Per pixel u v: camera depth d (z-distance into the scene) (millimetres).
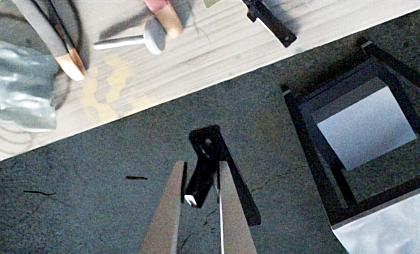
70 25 519
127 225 1964
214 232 1946
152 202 1879
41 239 2054
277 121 1612
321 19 492
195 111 1616
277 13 492
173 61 534
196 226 1935
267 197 1813
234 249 157
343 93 1300
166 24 486
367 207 743
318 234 1901
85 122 593
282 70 1500
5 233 2048
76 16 513
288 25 499
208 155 228
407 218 719
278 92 1547
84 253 2085
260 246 1970
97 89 563
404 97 1306
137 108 574
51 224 1996
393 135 1253
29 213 1968
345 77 1285
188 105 1604
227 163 229
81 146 1745
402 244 751
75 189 1871
